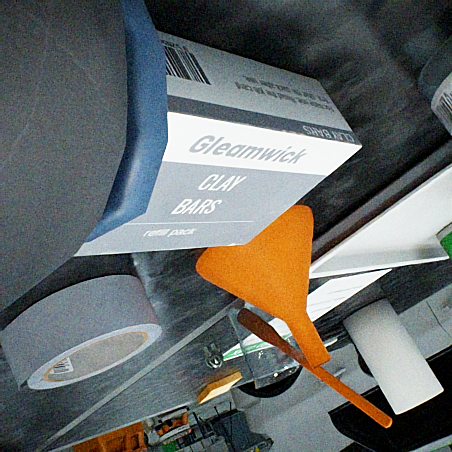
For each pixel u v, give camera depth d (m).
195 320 0.687
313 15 0.275
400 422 4.858
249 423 4.151
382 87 0.375
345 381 3.595
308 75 0.320
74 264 0.396
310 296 0.880
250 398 4.082
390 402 1.230
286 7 0.261
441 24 0.338
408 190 0.543
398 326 1.250
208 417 11.532
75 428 0.954
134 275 0.466
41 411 0.735
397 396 1.205
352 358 3.572
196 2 0.232
